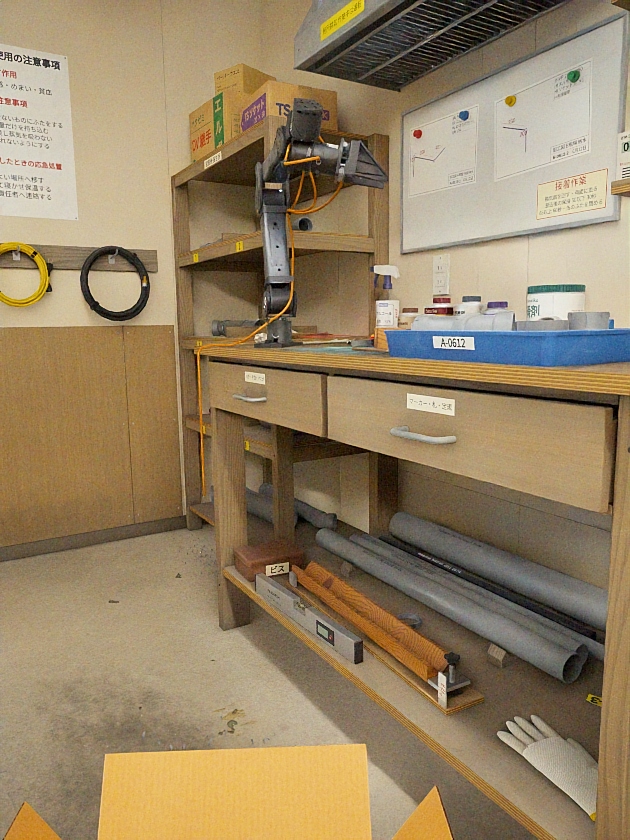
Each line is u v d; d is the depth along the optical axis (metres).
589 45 1.453
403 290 2.111
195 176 2.422
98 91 2.468
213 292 2.809
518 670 1.296
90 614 2.021
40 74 2.356
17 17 2.299
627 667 0.751
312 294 2.610
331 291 2.486
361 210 2.271
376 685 1.250
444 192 1.893
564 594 1.458
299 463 2.834
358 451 2.189
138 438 2.704
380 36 1.674
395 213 2.111
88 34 2.426
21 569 2.405
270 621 1.956
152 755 0.855
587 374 0.728
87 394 2.574
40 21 2.338
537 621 1.363
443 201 1.900
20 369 2.435
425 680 1.215
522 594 1.578
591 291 1.515
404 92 2.020
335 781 0.849
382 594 1.668
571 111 1.507
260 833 0.823
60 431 2.537
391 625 1.395
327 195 2.450
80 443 2.583
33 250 2.363
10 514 2.478
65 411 2.538
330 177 2.379
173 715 1.492
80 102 2.440
